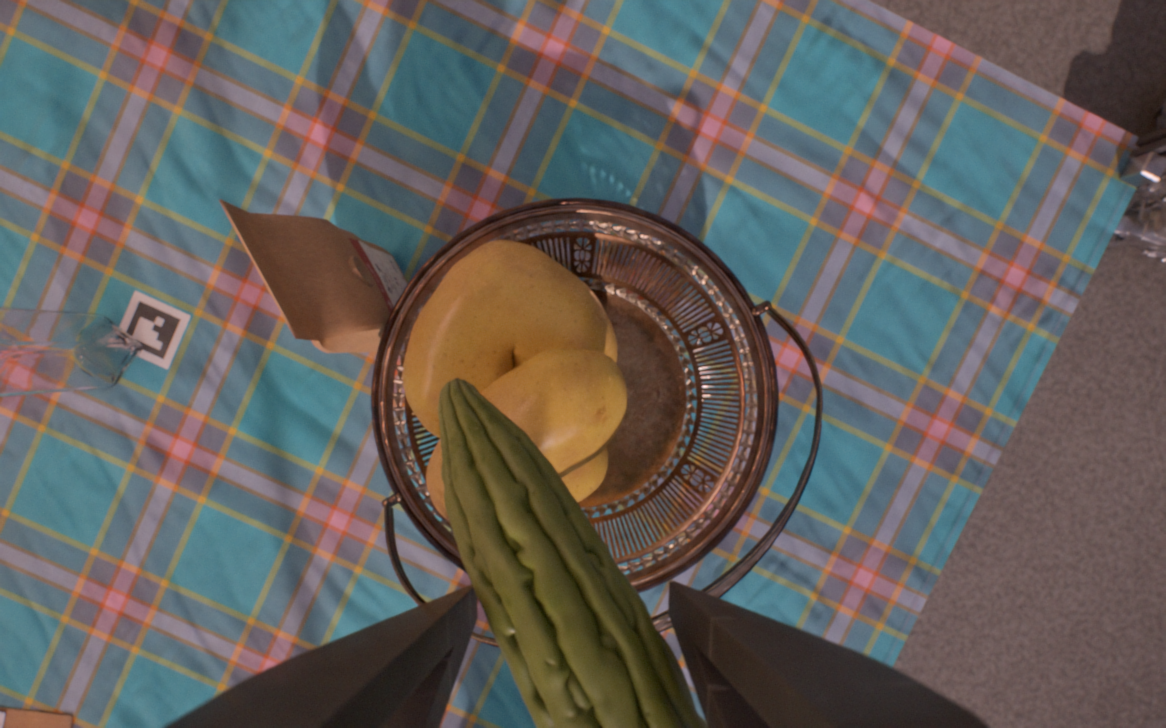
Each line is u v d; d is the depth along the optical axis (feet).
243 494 1.378
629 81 1.339
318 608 1.397
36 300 1.345
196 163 1.333
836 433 1.394
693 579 1.408
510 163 1.345
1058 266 1.380
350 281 0.985
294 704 0.219
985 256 1.376
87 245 1.339
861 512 1.406
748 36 1.337
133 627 1.392
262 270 0.809
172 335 1.353
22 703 1.398
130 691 1.401
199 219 1.340
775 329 1.377
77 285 1.344
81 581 1.384
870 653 1.427
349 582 1.395
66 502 1.372
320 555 1.390
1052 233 1.375
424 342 0.902
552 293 0.931
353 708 0.229
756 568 1.410
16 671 1.393
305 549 1.388
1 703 1.397
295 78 1.326
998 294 1.381
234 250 1.346
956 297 1.380
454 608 0.369
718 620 0.327
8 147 1.324
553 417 0.757
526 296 0.913
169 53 1.318
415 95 1.332
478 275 0.896
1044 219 1.373
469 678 1.413
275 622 1.397
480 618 1.405
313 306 0.898
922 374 1.389
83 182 1.331
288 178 1.338
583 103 1.340
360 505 1.385
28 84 1.317
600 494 1.167
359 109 1.332
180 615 1.392
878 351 1.384
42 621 1.388
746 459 1.054
